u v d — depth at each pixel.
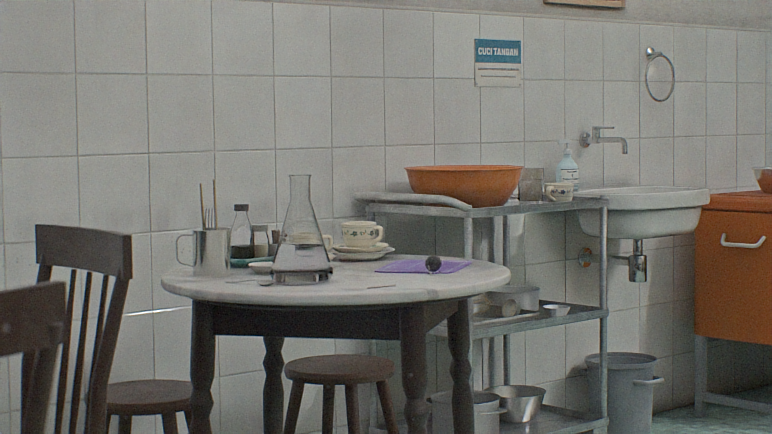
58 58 3.209
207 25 3.489
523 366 4.365
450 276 2.811
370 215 3.826
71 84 3.235
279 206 3.673
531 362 4.390
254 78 3.597
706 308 4.714
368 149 3.878
